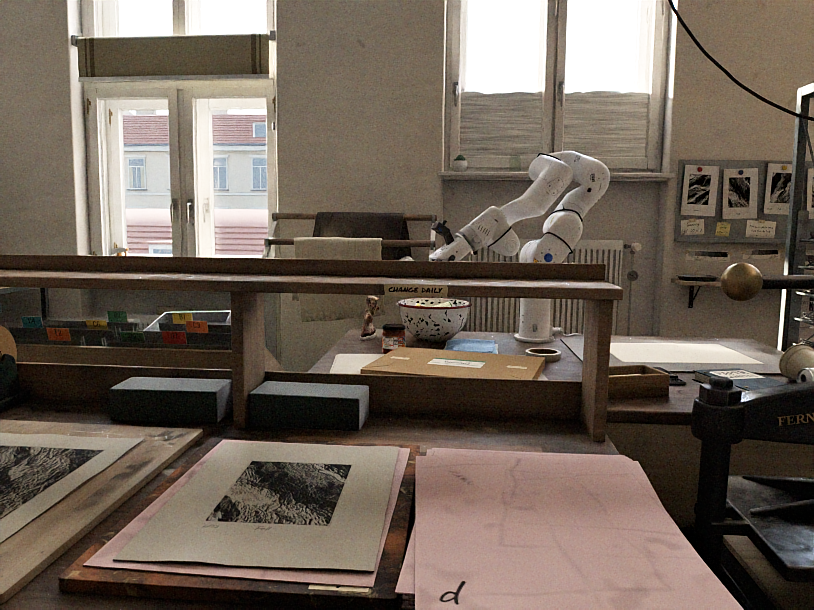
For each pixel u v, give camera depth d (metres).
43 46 4.033
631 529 0.759
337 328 4.087
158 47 4.003
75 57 4.086
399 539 0.771
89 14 4.112
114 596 0.672
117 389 1.240
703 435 1.000
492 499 0.839
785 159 3.728
